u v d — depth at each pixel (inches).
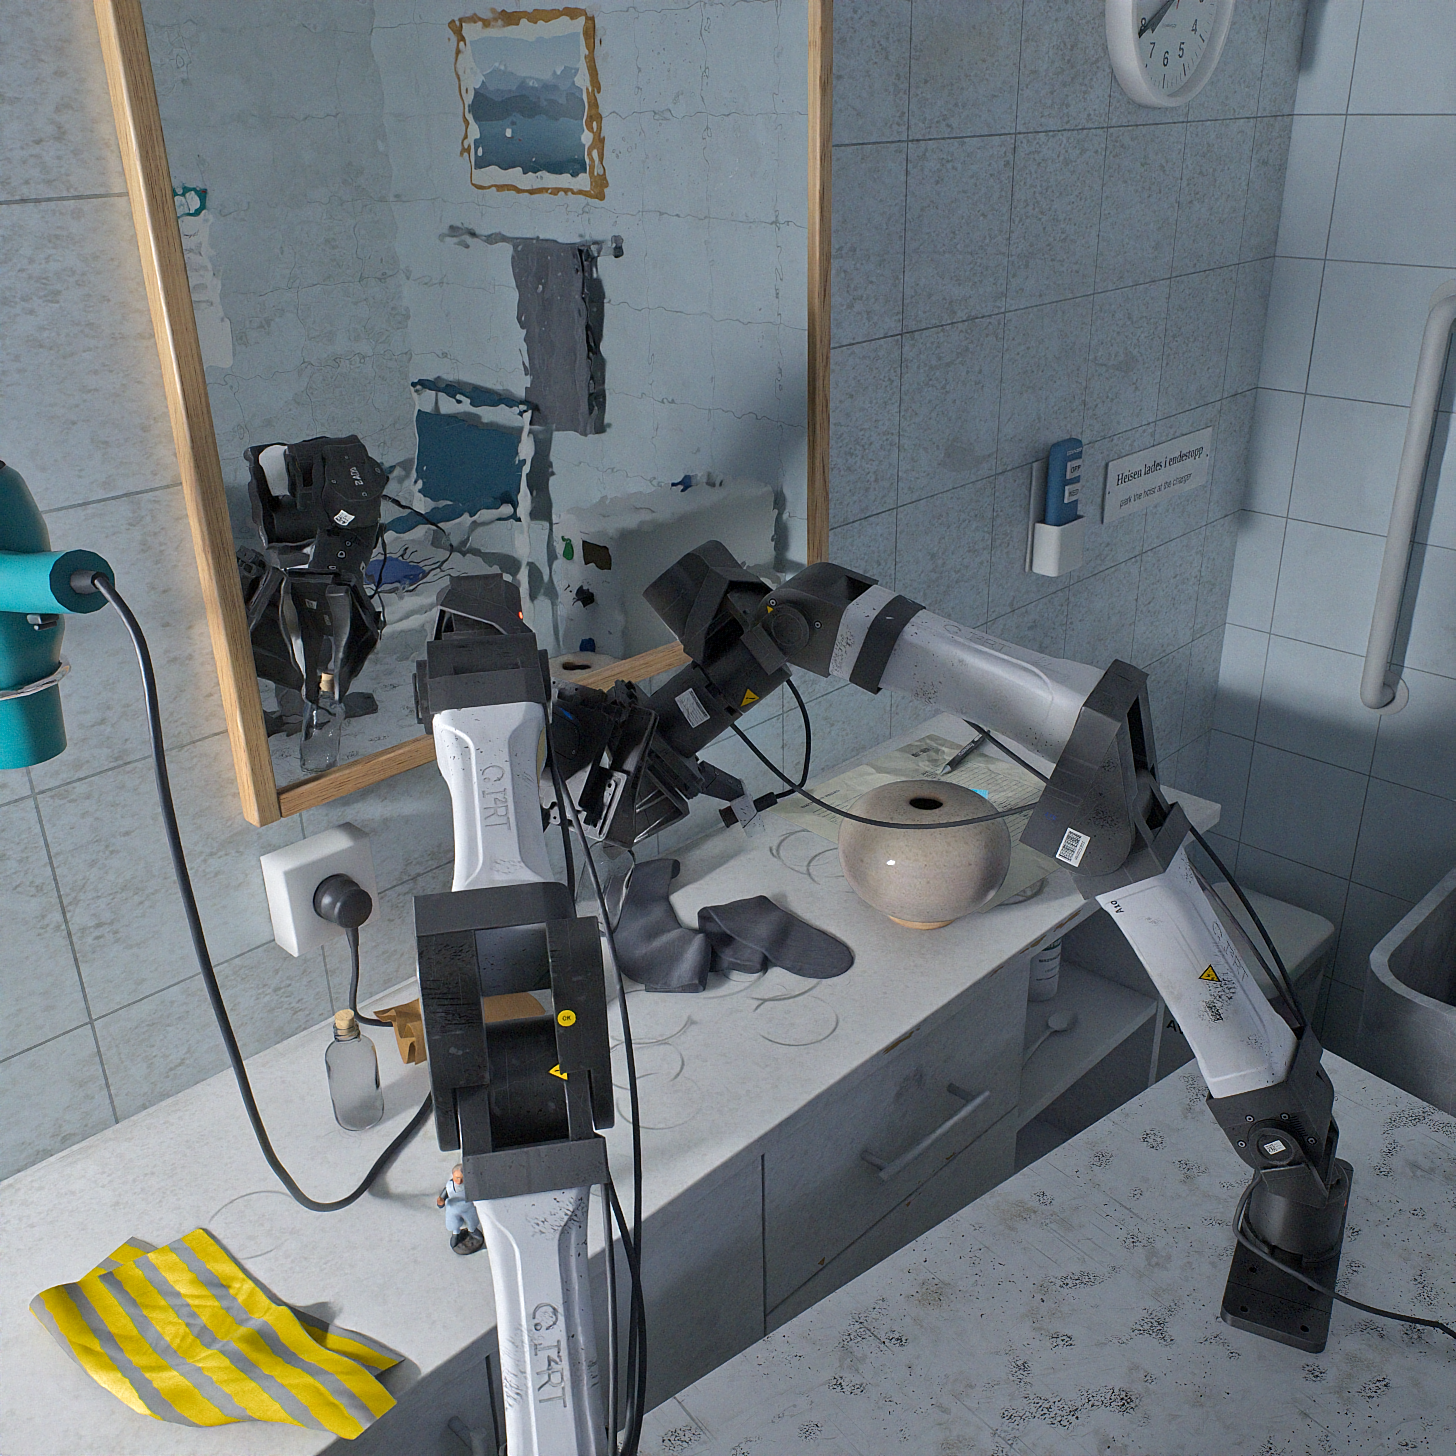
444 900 27.88
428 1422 37.51
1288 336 86.62
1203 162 76.68
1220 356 84.30
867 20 55.54
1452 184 77.74
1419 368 78.97
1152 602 86.93
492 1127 28.14
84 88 36.25
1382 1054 73.48
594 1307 41.33
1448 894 79.99
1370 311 82.81
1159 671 90.32
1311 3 79.91
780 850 60.53
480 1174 27.57
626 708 41.80
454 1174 39.19
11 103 35.16
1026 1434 36.10
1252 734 96.73
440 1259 39.78
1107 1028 66.10
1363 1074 48.74
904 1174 52.77
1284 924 94.61
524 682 32.71
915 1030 49.35
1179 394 82.01
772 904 56.08
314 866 46.27
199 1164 43.50
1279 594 92.21
